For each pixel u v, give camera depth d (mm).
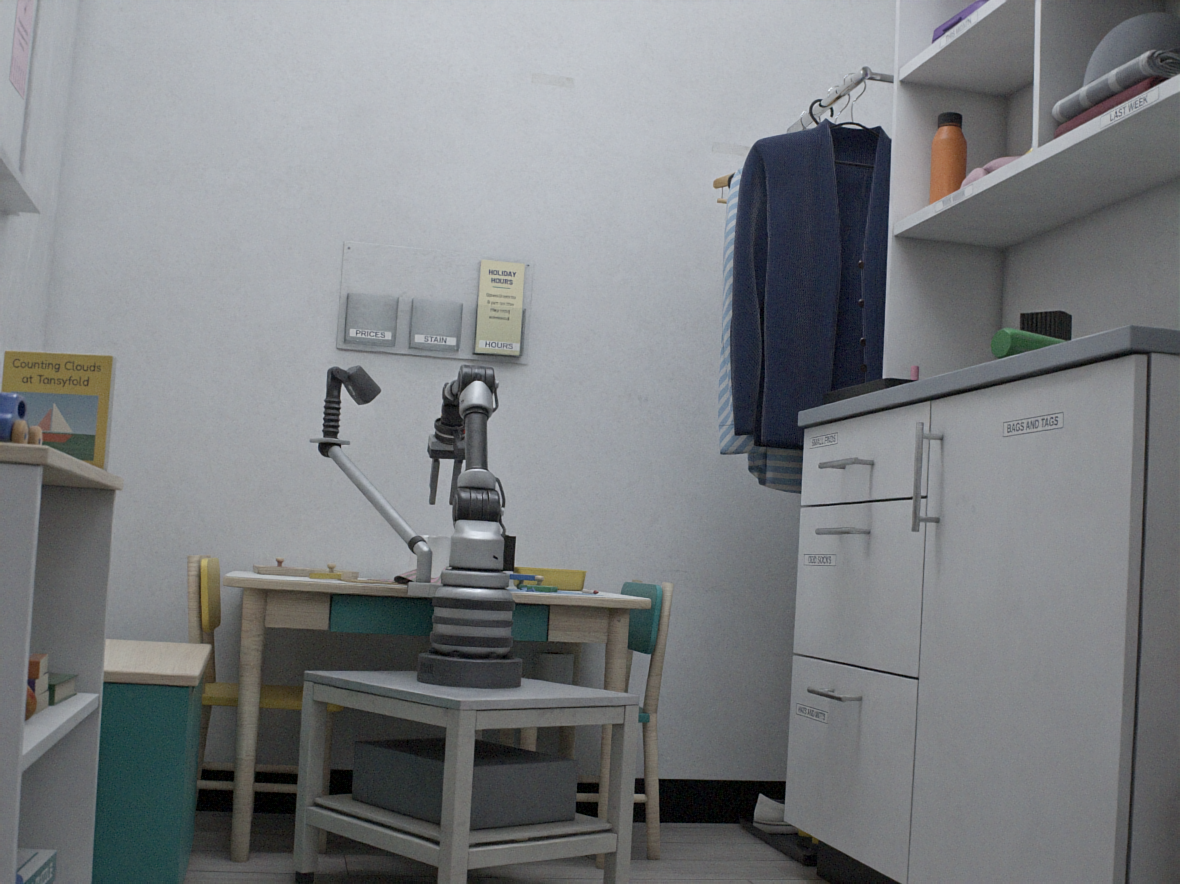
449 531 3245
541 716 2289
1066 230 2716
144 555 3096
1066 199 2549
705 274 3412
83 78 3122
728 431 3022
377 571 3204
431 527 3236
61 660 1969
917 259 2917
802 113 3305
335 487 3195
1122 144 2211
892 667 2364
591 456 3326
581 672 3293
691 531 3369
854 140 3060
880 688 2405
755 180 2975
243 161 3190
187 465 3127
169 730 2059
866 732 2447
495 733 3241
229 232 3174
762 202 2988
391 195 3259
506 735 3057
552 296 3327
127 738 2044
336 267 3222
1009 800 1950
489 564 2448
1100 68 2222
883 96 3540
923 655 2253
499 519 2532
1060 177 2415
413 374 3247
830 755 2597
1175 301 2352
